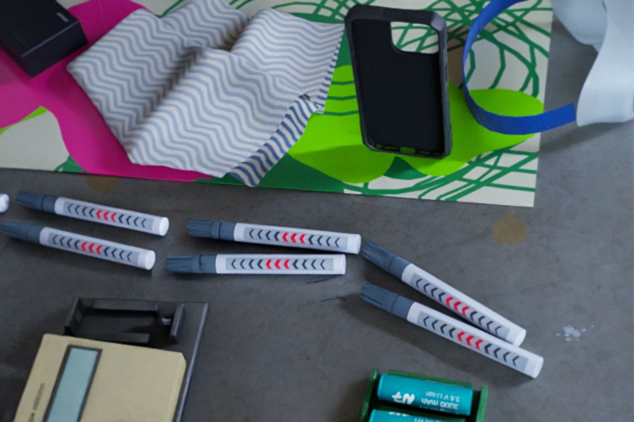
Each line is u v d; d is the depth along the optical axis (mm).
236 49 915
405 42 927
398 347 728
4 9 992
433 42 922
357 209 814
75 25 964
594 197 788
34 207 857
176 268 789
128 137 875
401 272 754
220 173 847
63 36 962
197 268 785
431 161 832
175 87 892
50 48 960
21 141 915
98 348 715
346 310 754
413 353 723
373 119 829
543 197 795
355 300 759
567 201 789
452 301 730
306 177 840
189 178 858
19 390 750
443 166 827
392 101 805
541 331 720
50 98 947
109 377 703
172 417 700
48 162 894
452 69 896
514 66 888
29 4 991
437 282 741
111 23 1004
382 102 809
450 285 755
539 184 804
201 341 745
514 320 729
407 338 732
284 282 778
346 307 756
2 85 968
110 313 765
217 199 841
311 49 935
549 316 727
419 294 754
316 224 810
